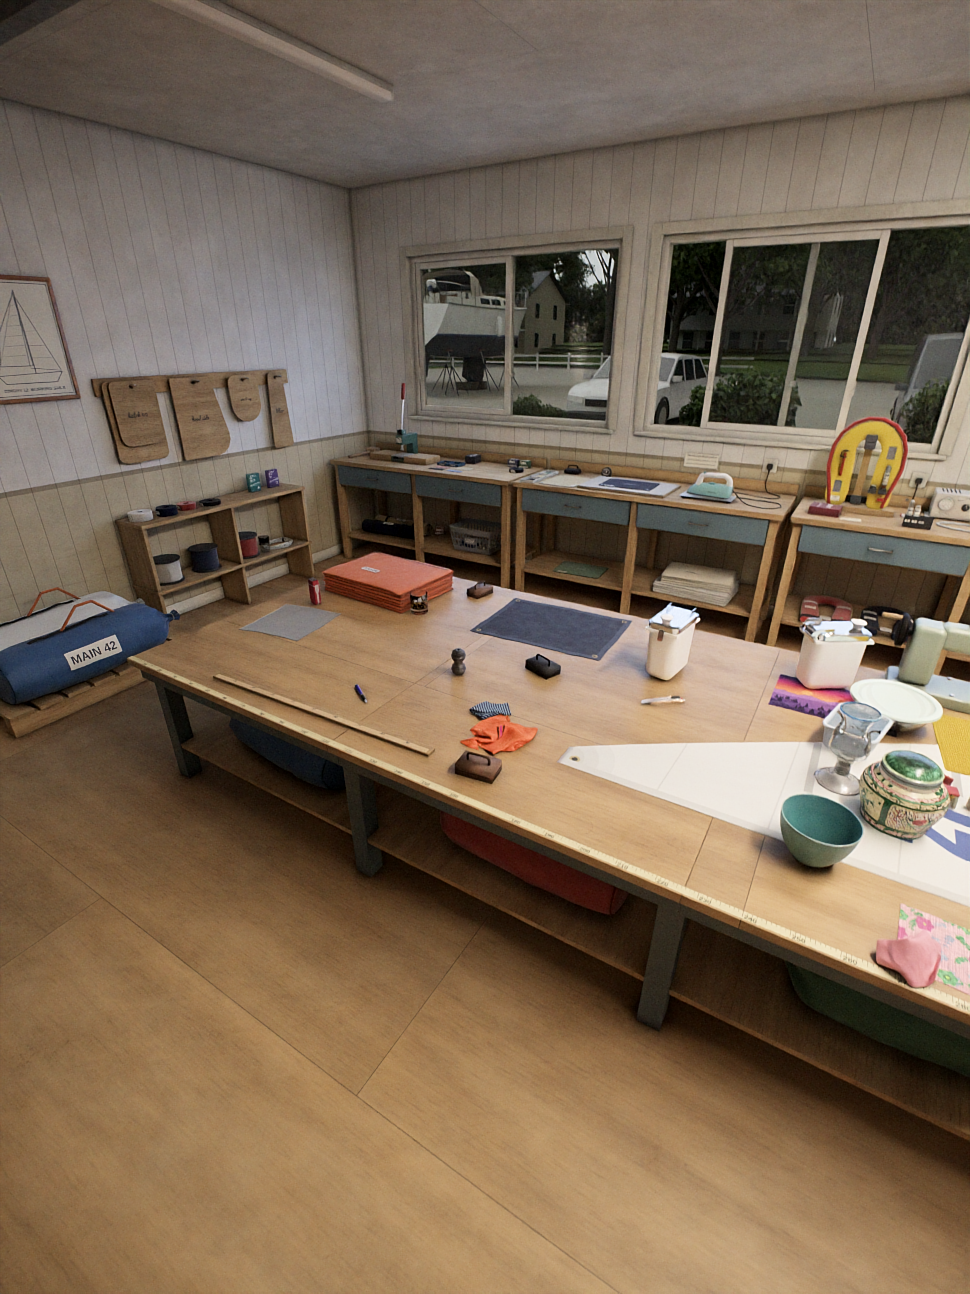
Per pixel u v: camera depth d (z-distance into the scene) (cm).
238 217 408.5
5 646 322.3
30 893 216.4
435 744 193.7
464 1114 154.1
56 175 317.2
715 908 137.0
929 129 299.3
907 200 314.2
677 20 226.4
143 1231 132.3
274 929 203.9
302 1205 137.0
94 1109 154.3
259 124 335.1
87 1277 125.1
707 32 235.1
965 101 288.9
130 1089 158.7
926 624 210.7
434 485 472.8
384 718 207.2
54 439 347.7
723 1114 153.7
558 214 406.5
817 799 153.3
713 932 180.7
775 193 342.1
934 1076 143.5
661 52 252.3
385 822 223.1
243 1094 158.1
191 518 433.5
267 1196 138.5
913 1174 141.2
